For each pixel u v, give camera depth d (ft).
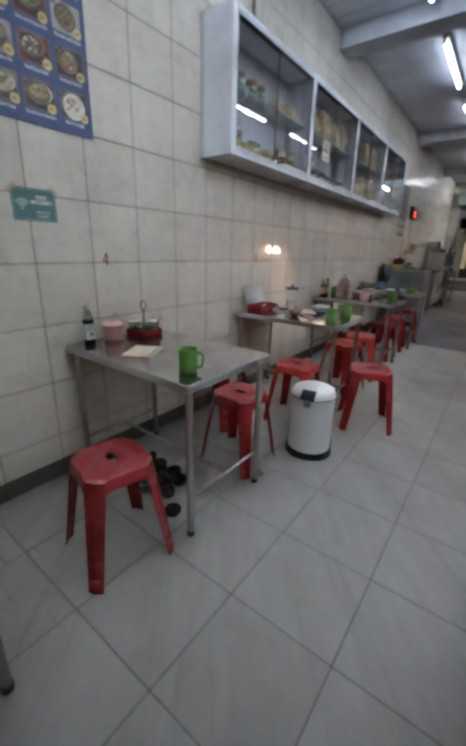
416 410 9.696
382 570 4.756
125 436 7.622
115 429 7.364
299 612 4.175
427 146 22.638
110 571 4.648
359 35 10.839
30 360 5.683
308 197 11.724
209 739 3.059
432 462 7.277
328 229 13.471
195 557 4.893
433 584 4.565
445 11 9.494
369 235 17.328
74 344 6.092
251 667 3.606
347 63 11.904
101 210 6.092
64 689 3.381
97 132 5.742
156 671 3.551
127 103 6.040
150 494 6.130
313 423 7.004
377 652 3.767
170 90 6.659
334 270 14.774
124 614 4.103
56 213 5.507
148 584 4.481
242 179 8.876
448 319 23.813
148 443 7.731
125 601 4.256
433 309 28.083
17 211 5.073
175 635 3.892
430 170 24.653
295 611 4.186
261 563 4.826
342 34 11.109
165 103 6.634
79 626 3.956
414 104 16.500
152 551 4.973
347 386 9.216
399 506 5.978
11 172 4.914
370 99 14.029
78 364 6.170
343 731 3.129
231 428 7.898
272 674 3.550
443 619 4.130
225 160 7.810
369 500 6.108
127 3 5.661
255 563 4.822
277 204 10.355
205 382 4.606
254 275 10.194
